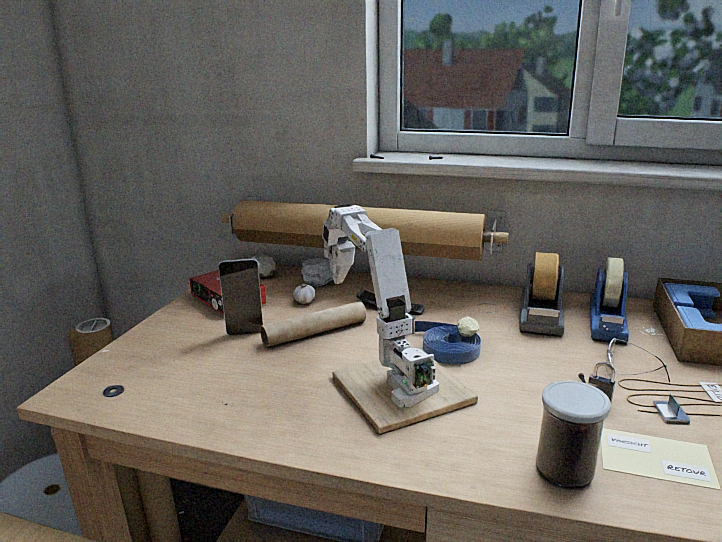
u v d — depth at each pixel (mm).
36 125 1461
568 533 725
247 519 1497
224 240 1566
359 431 839
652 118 1260
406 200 1375
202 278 1308
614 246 1272
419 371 854
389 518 804
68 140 1575
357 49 1278
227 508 1852
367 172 1339
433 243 1225
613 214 1248
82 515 1006
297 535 1445
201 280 1296
